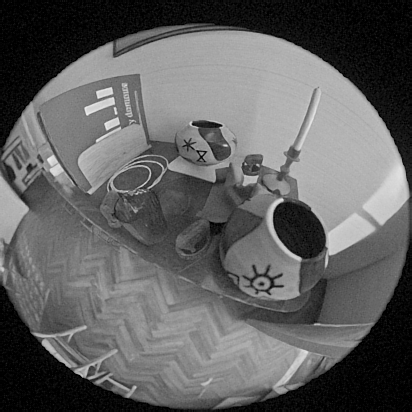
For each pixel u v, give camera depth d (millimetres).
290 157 252
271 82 178
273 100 226
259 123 310
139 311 786
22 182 1509
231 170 247
